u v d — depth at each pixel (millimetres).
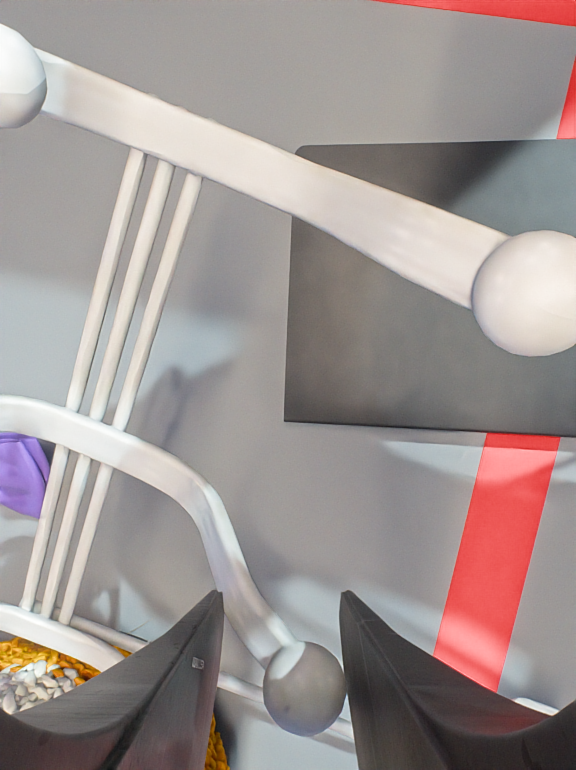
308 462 313
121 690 77
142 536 331
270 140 313
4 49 88
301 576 315
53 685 259
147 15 324
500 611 296
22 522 344
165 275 153
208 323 321
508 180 276
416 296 284
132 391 168
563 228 272
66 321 336
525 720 63
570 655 291
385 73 301
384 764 90
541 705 269
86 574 338
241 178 137
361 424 292
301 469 313
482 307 84
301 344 295
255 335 316
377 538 307
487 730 57
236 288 318
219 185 318
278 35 311
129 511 332
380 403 289
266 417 316
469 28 293
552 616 292
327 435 311
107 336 332
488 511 296
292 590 316
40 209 338
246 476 319
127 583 333
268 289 315
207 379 322
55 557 200
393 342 287
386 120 302
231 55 316
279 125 312
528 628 294
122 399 170
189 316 323
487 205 278
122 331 161
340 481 310
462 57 294
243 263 317
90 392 335
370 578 308
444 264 93
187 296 323
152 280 326
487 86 292
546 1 286
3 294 343
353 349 291
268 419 316
